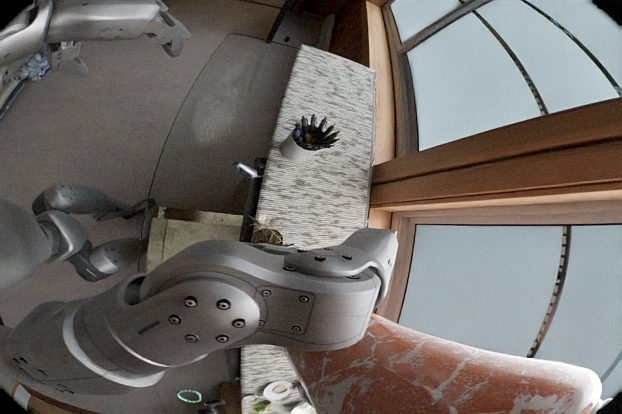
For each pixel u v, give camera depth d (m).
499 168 0.295
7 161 0.590
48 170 0.745
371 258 0.120
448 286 0.484
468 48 0.457
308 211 0.510
